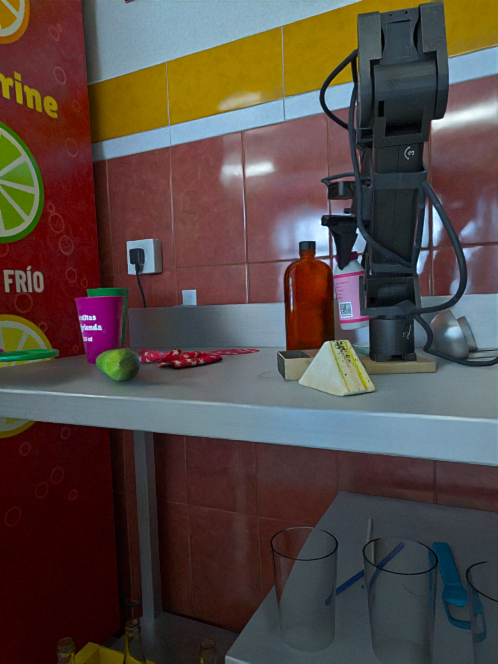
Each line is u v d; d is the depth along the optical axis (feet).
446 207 3.106
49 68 3.711
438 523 2.850
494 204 2.989
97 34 4.225
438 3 1.639
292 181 3.536
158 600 4.093
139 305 4.227
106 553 4.219
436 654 1.825
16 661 3.414
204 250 3.901
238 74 3.657
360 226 2.028
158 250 4.041
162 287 4.107
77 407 1.958
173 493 4.225
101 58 4.227
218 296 3.878
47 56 3.696
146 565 4.031
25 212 3.496
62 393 1.995
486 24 2.938
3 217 3.336
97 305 2.896
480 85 2.974
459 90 3.025
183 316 3.851
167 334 3.931
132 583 4.509
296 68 3.459
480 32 2.954
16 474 3.413
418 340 3.091
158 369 2.592
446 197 3.102
